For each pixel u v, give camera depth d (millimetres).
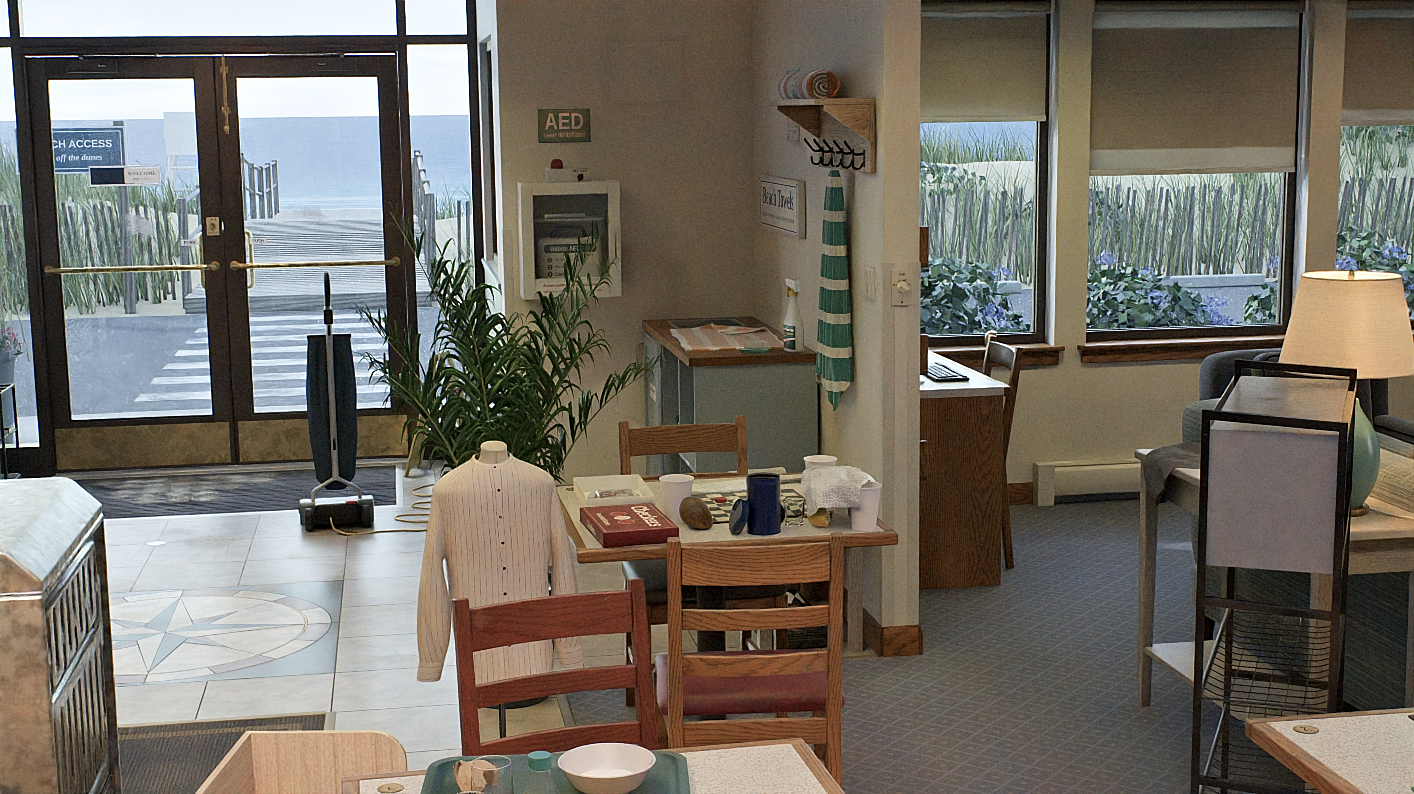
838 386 6172
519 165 7611
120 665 5988
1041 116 8043
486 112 9027
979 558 6814
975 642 6122
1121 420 8254
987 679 5726
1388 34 8279
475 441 5219
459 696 3461
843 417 6379
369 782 2859
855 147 5988
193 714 5489
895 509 5913
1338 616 3505
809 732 4076
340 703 5574
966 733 5236
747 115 7744
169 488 8797
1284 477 3510
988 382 6833
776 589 5080
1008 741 5166
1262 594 5451
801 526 4568
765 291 7636
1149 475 5209
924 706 5476
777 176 7283
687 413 7017
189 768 5036
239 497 8569
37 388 9055
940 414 6700
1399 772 2845
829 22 6352
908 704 5496
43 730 3538
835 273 6135
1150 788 4798
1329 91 8183
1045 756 5043
